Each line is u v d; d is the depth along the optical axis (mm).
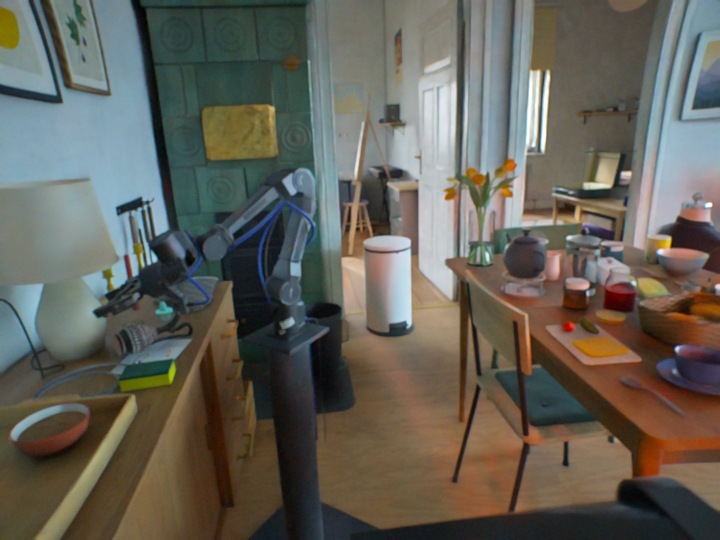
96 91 1673
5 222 978
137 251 1569
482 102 3053
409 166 5477
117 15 2000
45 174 1342
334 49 6326
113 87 1889
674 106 3240
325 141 3005
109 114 1829
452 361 2677
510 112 3092
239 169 2447
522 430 1302
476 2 2891
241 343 2691
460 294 1957
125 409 848
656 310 1247
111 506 675
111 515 660
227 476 1441
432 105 3678
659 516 355
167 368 1003
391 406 2266
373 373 2578
